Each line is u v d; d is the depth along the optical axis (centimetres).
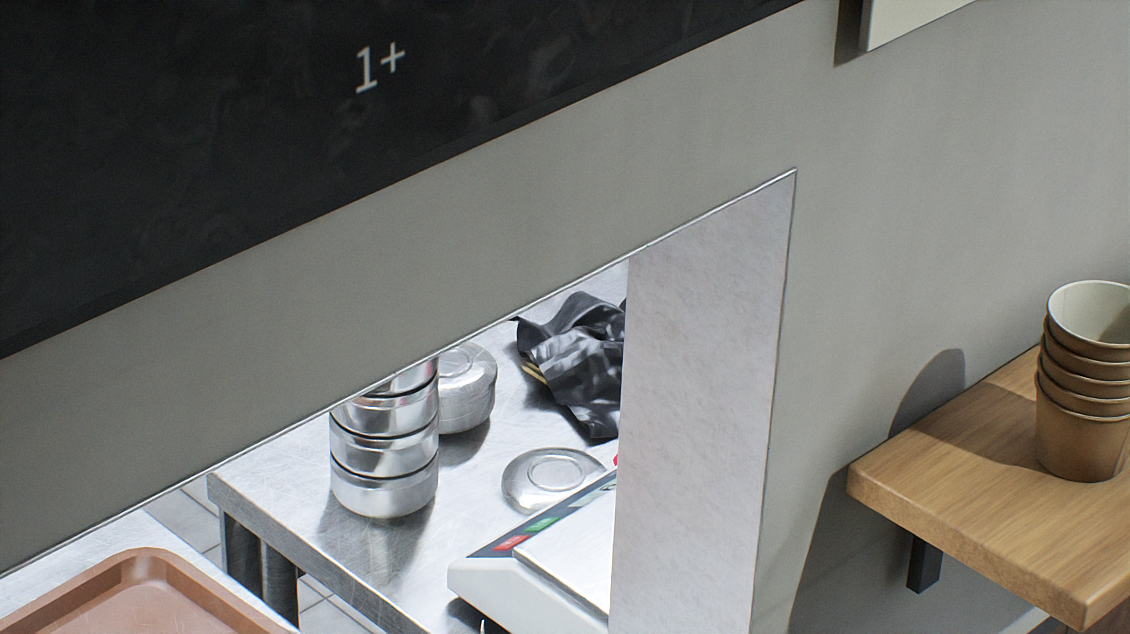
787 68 131.3
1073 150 159.7
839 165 139.4
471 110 113.2
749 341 144.4
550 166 119.9
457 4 109.3
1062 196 161.4
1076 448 150.6
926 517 149.7
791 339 143.9
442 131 112.3
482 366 232.9
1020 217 158.4
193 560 216.6
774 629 158.2
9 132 93.8
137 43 96.6
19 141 94.3
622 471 158.8
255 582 237.7
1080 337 145.9
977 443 155.6
